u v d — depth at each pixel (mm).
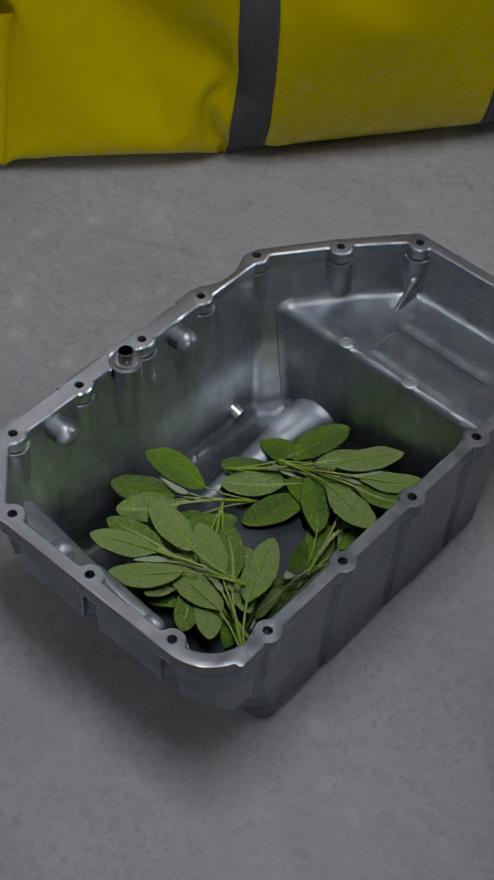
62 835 1048
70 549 1077
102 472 1184
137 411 1173
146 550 1158
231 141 1513
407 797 1079
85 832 1051
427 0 1410
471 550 1226
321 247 1236
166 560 1157
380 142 1568
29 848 1041
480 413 1189
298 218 1484
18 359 1343
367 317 1254
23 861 1035
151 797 1070
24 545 1035
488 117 1544
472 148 1568
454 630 1175
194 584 1149
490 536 1237
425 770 1094
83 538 1199
